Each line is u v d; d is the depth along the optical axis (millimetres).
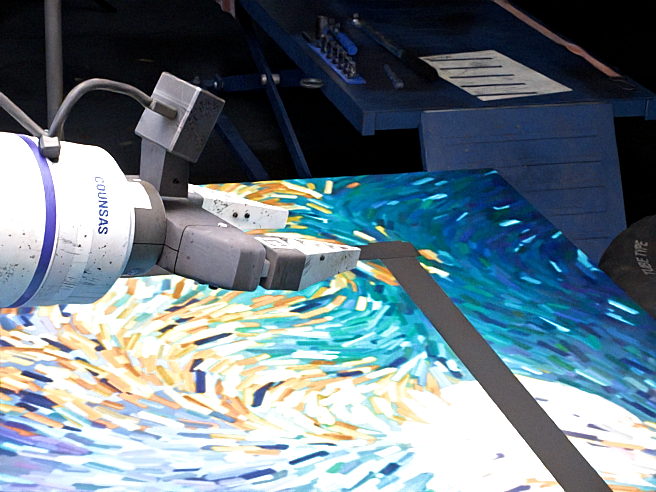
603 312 1570
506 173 2951
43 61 4863
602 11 5779
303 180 1876
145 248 910
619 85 3126
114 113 4429
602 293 1612
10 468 1246
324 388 1394
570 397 1400
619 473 1283
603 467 1291
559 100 3015
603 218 2996
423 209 1807
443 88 3052
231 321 1511
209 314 1523
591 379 1434
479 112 2951
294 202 1808
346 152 4217
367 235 1727
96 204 865
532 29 3495
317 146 4250
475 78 3121
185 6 5564
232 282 903
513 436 1331
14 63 4830
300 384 1399
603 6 5850
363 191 1851
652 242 2113
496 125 2957
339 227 1744
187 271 909
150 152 927
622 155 4299
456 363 1451
